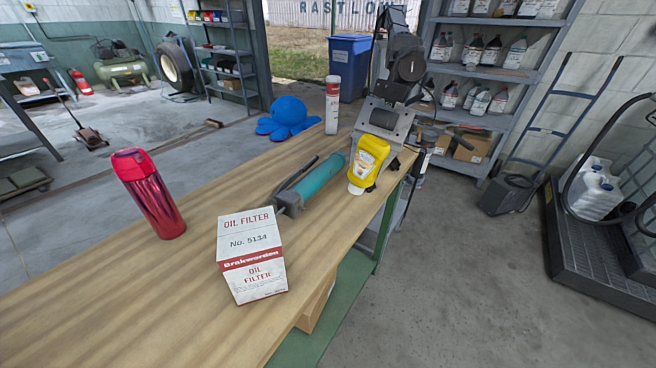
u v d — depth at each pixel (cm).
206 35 364.8
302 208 60.3
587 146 197.8
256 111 382.2
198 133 313.8
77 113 366.5
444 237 175.4
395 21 60.7
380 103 53.7
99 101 413.0
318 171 69.8
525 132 196.6
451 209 200.1
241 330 40.6
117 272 49.2
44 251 161.5
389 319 128.7
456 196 214.0
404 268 154.1
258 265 38.0
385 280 147.1
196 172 240.3
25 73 383.5
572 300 138.3
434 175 240.7
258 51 325.3
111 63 429.3
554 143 208.9
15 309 43.0
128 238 56.4
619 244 154.3
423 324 126.9
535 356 115.7
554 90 175.5
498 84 210.3
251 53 328.5
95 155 265.1
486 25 195.3
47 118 349.2
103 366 36.4
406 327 125.6
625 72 166.7
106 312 42.8
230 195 69.6
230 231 38.9
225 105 403.6
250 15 302.1
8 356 37.3
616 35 160.9
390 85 45.0
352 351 116.5
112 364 36.6
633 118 175.4
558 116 198.5
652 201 123.1
